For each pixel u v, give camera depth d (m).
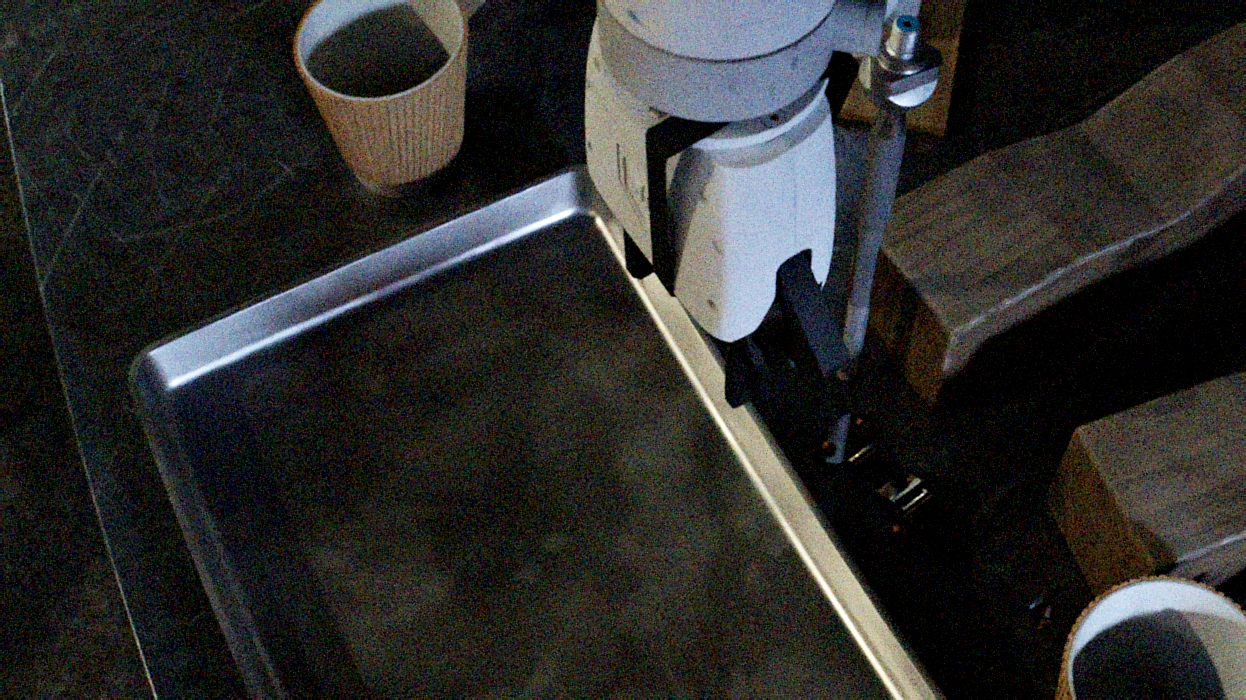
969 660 0.801
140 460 0.768
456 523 0.788
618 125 0.512
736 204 0.479
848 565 0.783
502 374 0.843
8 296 1.692
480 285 0.873
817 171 0.495
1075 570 0.843
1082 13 1.086
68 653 1.469
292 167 0.895
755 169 0.472
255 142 0.899
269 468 0.782
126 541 0.740
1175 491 0.781
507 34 0.984
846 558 0.785
